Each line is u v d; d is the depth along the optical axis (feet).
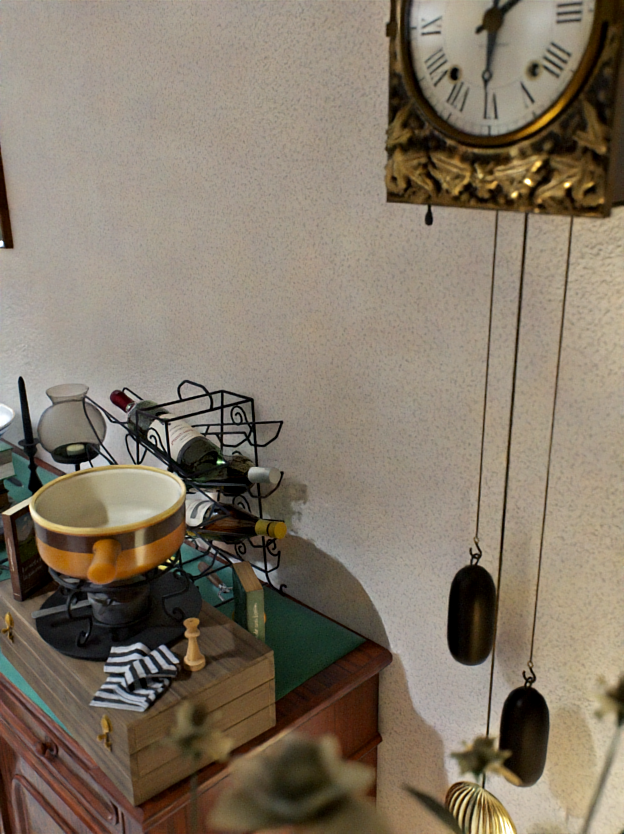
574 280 3.538
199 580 5.599
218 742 1.983
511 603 4.209
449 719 4.736
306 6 4.212
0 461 5.971
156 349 5.955
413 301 4.184
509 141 2.990
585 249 3.469
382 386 4.477
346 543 4.999
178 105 5.119
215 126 4.924
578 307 3.555
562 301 3.601
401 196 3.411
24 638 4.442
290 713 4.349
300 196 4.567
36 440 6.455
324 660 4.761
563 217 3.503
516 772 3.954
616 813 4.062
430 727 4.867
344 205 4.356
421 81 3.225
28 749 4.992
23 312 7.318
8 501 6.189
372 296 4.371
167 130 5.256
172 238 5.496
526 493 3.980
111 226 5.982
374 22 3.942
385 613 4.904
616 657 3.845
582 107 2.790
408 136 3.302
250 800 1.444
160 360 5.953
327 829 1.350
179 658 4.046
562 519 3.872
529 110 2.938
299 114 4.425
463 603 3.928
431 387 4.237
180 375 5.819
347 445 4.784
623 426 3.541
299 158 4.503
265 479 4.942
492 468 4.088
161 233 5.570
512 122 2.996
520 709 3.868
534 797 4.419
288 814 1.392
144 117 5.392
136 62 5.312
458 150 3.172
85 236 6.268
